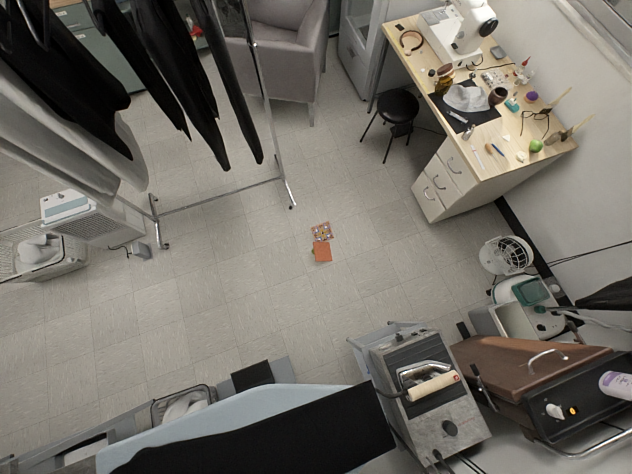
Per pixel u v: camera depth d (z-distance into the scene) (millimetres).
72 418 1699
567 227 1682
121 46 838
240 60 1857
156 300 1928
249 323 1879
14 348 1828
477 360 1296
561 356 989
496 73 1600
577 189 1554
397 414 1065
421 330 1147
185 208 1997
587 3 1262
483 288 1954
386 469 1092
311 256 2030
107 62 2131
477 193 1654
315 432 867
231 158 2300
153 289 1953
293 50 1725
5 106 840
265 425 875
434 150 2325
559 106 1500
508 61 1630
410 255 2032
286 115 2443
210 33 761
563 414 852
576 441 868
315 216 2132
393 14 1770
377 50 1987
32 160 939
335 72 2605
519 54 1611
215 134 1196
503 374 1051
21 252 1808
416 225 2108
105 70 1134
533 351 1154
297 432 867
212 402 1610
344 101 2493
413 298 1932
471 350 1473
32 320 1885
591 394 870
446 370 979
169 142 2352
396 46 1670
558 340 1690
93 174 1163
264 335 1854
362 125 2408
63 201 1609
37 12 829
